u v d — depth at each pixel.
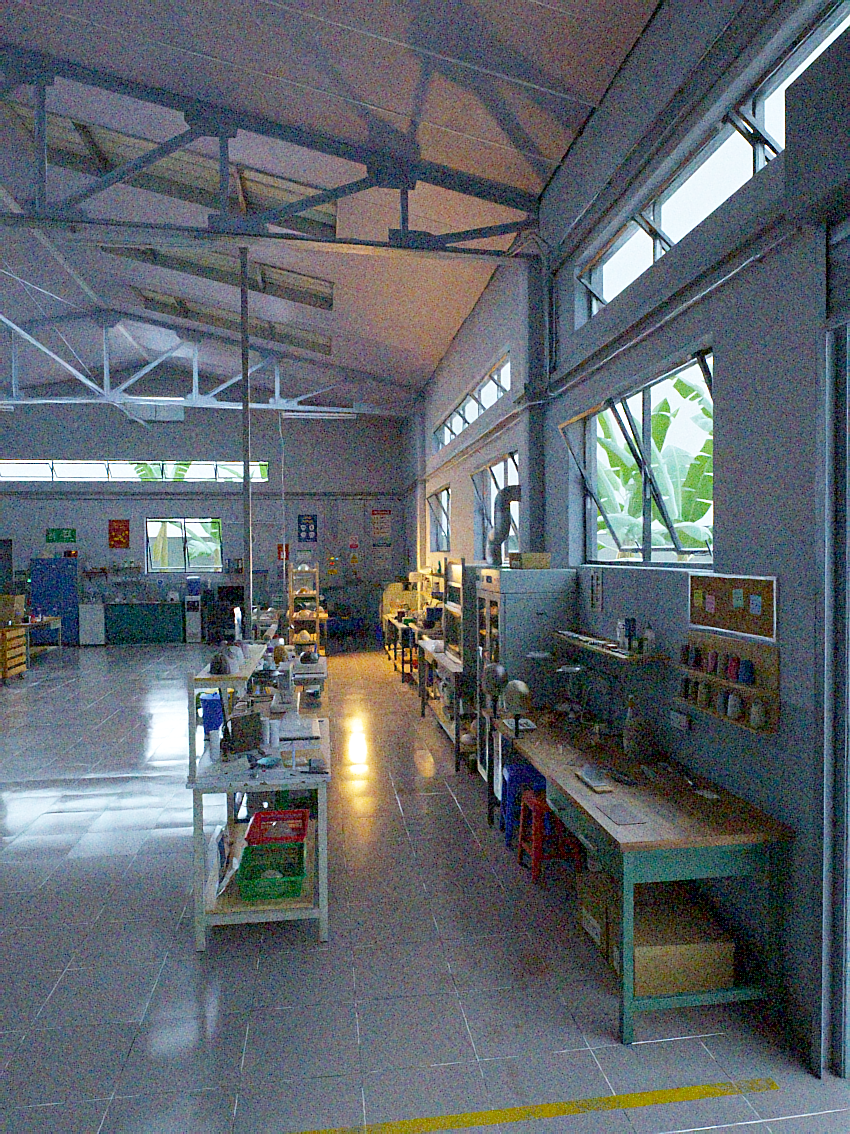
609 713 4.334
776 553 2.913
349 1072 2.609
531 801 4.181
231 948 3.442
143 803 5.466
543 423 5.949
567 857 4.134
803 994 2.769
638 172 4.086
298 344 11.831
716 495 3.353
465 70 4.636
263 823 4.558
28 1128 2.355
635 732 3.799
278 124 5.670
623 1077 2.571
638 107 4.112
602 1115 2.397
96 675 11.320
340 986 3.132
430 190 6.176
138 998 3.054
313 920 3.701
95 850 4.597
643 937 3.017
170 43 4.985
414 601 13.540
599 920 3.375
